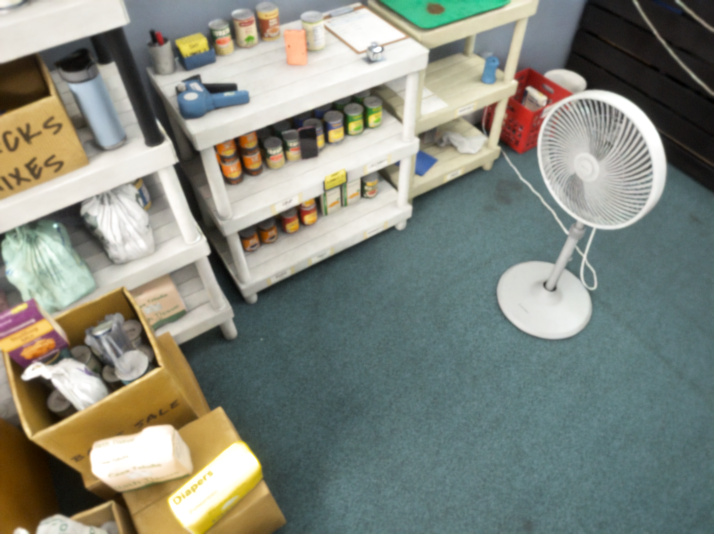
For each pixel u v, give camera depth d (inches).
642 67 104.84
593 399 75.65
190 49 65.67
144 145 51.54
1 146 43.12
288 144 75.49
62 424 46.85
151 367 52.67
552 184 68.07
